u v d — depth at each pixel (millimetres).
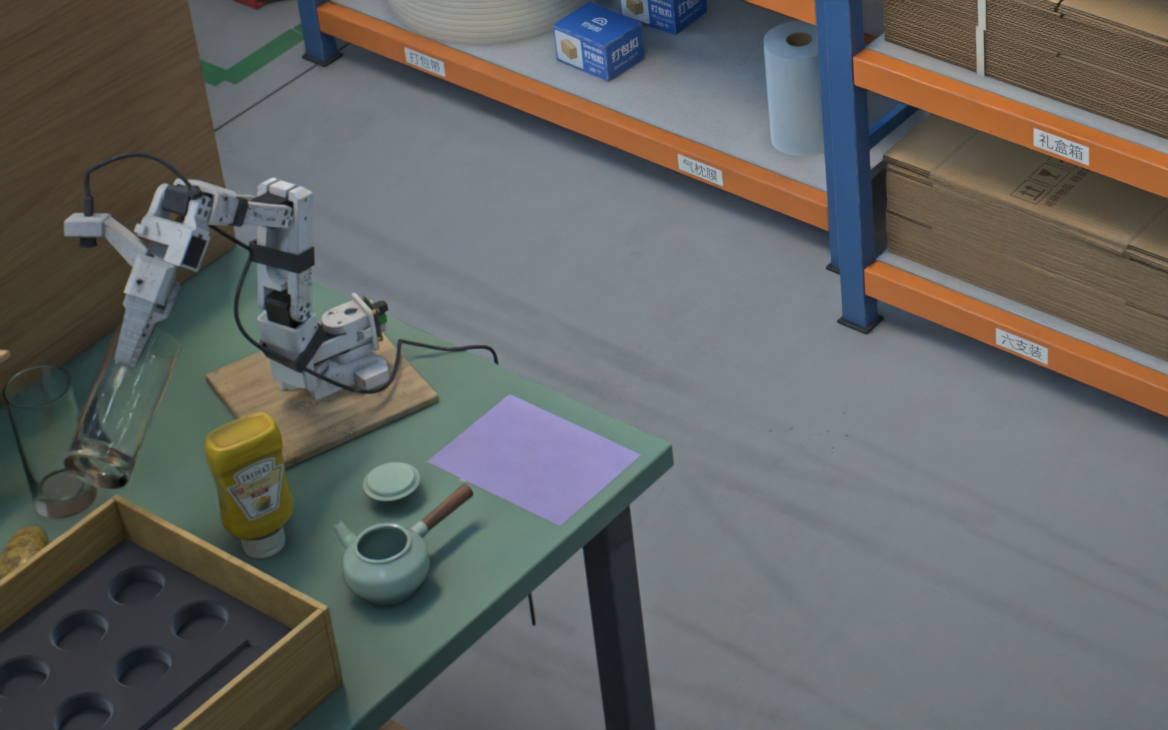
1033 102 3920
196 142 3075
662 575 3861
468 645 2671
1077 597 3804
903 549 3892
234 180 4682
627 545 2931
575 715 3645
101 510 2662
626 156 4712
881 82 4021
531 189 4639
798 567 3867
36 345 2962
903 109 4230
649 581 3852
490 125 4801
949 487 3997
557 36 4713
